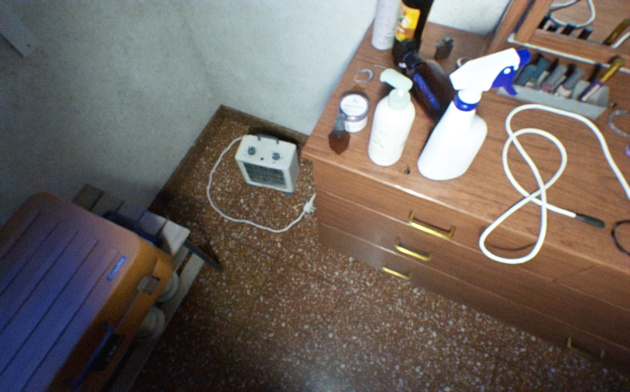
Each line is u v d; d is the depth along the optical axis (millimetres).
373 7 896
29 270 762
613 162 655
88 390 784
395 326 1306
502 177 659
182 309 1369
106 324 738
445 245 835
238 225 1506
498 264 799
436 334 1288
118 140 1182
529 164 668
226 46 1286
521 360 1239
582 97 704
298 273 1407
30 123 895
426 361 1252
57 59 898
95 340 740
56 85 921
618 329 823
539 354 1244
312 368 1260
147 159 1349
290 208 1528
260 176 1472
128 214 1042
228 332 1325
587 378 1206
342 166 687
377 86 765
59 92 935
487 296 1016
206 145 1676
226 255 1452
